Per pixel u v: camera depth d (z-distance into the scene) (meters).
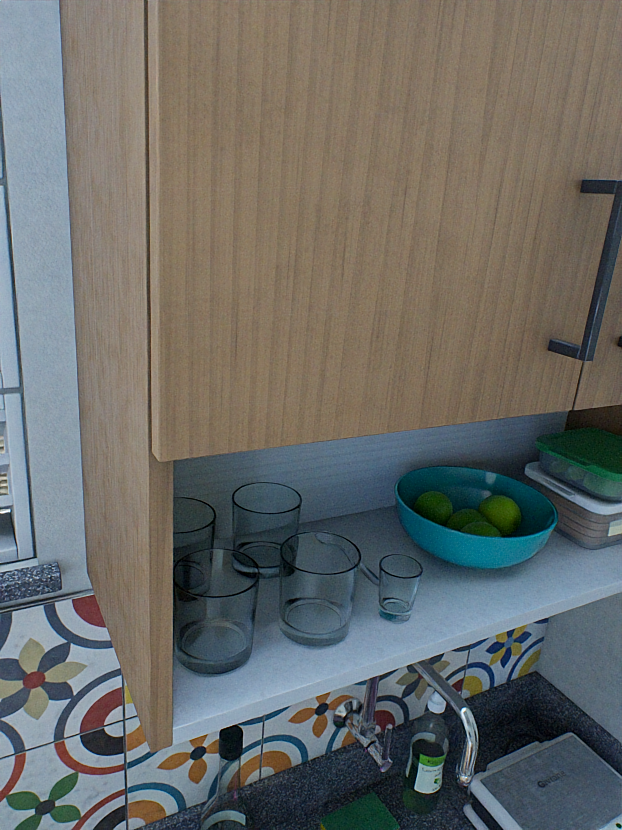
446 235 0.454
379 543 0.815
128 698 0.814
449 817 1.063
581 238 0.520
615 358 0.594
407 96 0.404
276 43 0.355
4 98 0.551
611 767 1.081
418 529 0.740
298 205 0.393
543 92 0.454
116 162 0.419
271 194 0.382
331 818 1.020
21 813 0.793
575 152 0.487
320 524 0.850
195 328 0.387
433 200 0.439
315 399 0.447
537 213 0.488
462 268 0.471
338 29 0.369
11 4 0.532
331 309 0.429
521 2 0.421
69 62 0.529
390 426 0.488
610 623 1.115
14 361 0.637
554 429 1.042
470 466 0.974
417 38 0.394
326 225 0.406
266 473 0.796
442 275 0.464
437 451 0.929
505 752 1.193
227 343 0.400
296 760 1.012
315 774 1.027
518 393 0.546
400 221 0.432
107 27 0.406
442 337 0.484
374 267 0.434
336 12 0.365
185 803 0.925
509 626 0.692
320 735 1.019
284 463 0.805
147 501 0.434
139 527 0.464
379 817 1.028
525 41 0.432
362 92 0.388
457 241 0.461
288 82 0.365
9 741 0.752
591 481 0.831
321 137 0.385
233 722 0.540
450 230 0.454
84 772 0.819
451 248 0.460
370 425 0.478
